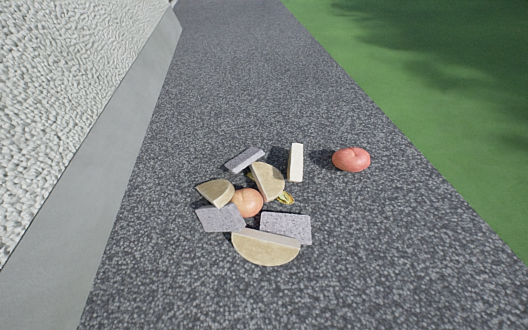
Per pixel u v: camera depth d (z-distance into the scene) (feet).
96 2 1.605
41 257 0.893
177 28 3.666
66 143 1.109
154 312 0.970
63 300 0.942
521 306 0.841
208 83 2.394
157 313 0.966
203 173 1.501
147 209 1.351
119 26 1.849
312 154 1.503
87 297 1.054
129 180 1.537
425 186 1.237
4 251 0.772
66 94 1.173
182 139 1.781
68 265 0.996
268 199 1.131
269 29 3.375
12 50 0.945
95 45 1.492
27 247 0.852
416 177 1.283
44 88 1.054
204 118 1.948
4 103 0.871
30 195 0.893
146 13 2.479
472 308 0.854
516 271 0.918
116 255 1.172
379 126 1.615
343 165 1.230
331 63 2.377
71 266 1.009
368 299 0.912
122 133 1.594
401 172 1.319
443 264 0.966
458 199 1.162
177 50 3.216
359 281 0.960
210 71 2.596
